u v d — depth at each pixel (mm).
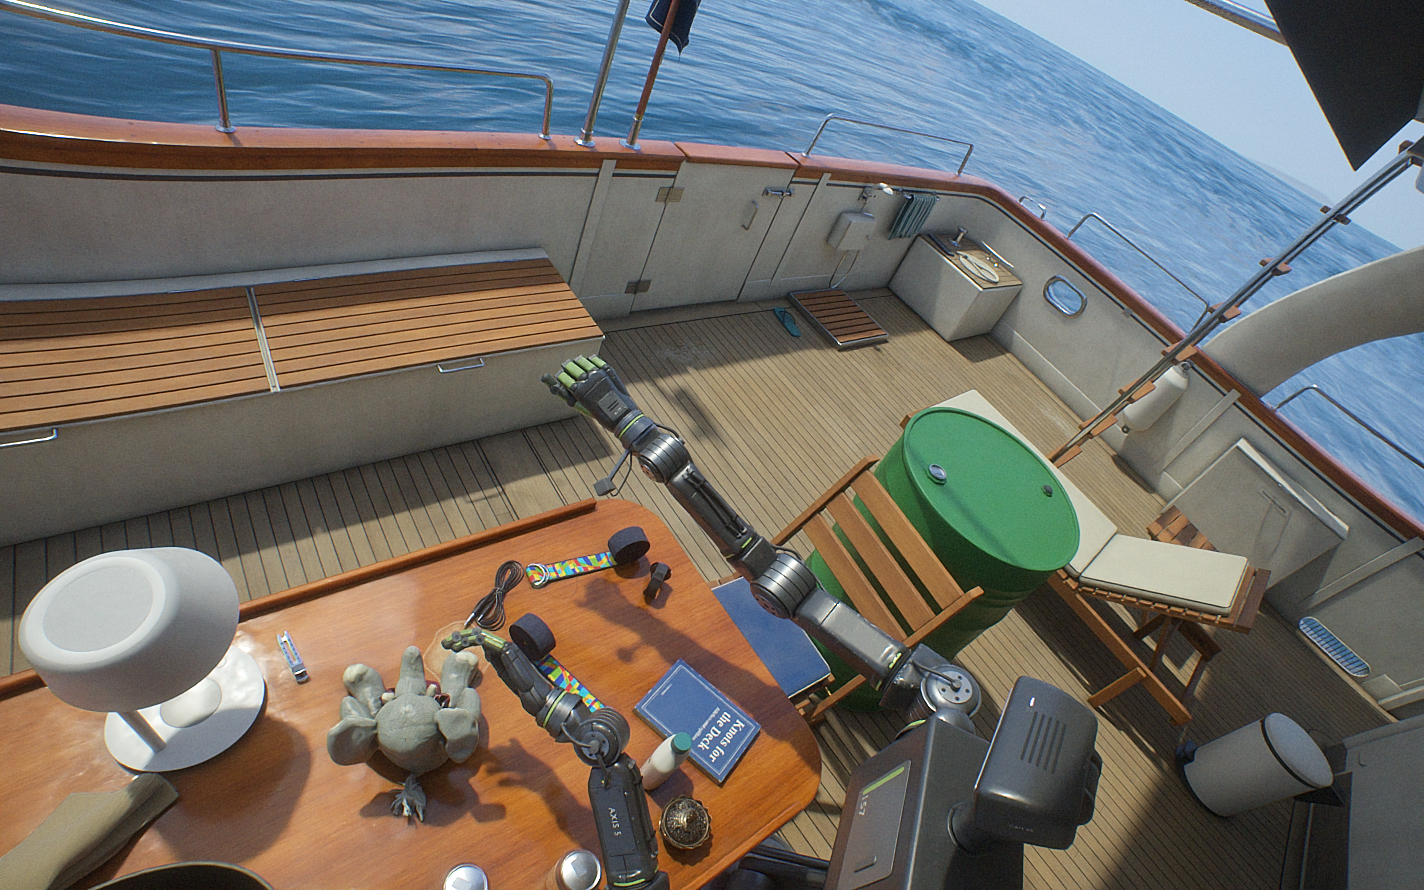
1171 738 2538
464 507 2142
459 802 918
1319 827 2383
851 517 1710
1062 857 1977
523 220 2470
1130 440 4117
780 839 1506
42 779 757
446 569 1190
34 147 1409
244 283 1873
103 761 785
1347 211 2392
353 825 841
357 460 2058
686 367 3128
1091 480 3818
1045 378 4493
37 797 746
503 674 879
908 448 1758
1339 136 574
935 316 4380
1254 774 2175
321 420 1850
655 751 998
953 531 1597
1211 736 2630
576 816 969
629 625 1257
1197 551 2567
